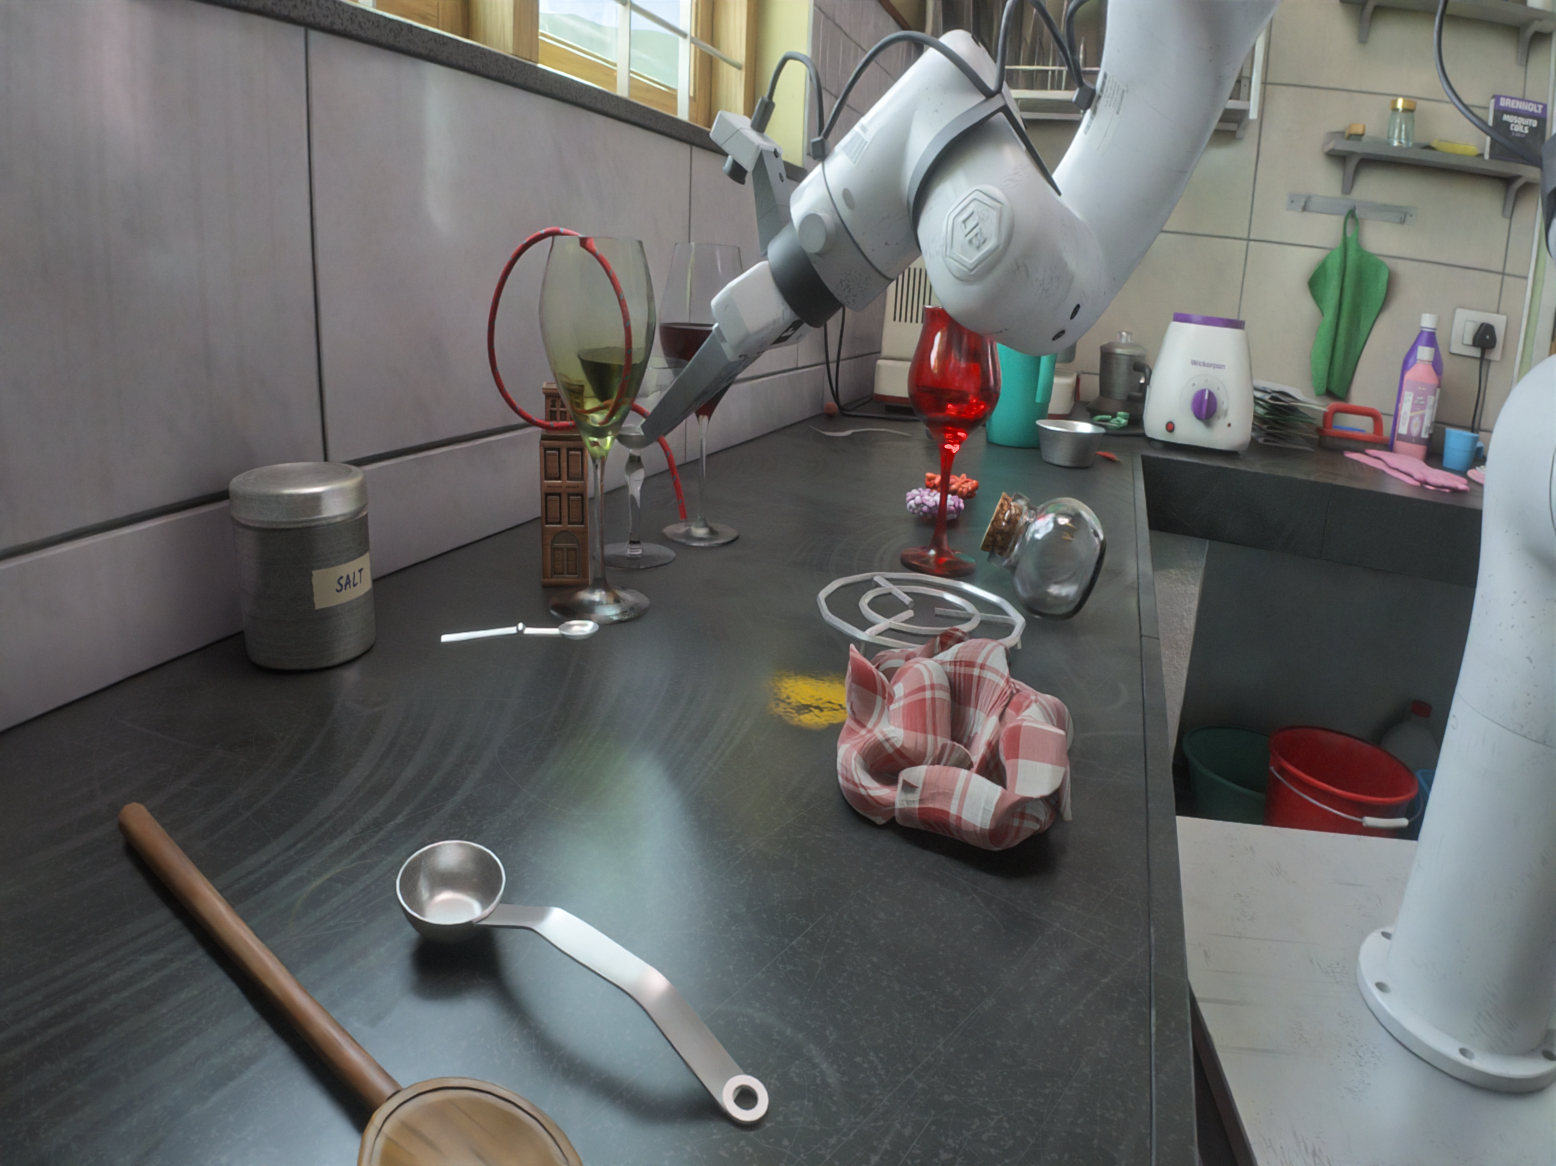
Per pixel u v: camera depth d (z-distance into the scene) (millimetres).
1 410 418
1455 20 1719
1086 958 347
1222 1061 432
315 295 609
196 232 513
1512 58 1685
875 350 2048
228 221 533
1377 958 487
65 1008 279
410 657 570
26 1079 249
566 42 1096
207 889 324
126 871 350
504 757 463
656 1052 294
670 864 388
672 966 331
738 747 488
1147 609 749
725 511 972
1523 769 391
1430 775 1778
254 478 532
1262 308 2020
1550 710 379
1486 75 1717
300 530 516
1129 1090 287
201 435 537
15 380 423
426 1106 252
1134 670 624
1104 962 345
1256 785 2195
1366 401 1969
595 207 920
